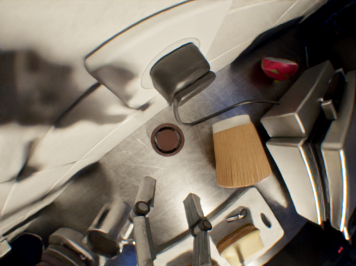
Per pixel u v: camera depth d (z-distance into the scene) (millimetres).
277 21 161
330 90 144
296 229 297
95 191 264
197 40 75
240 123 209
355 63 151
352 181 97
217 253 267
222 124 222
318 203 175
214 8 51
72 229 251
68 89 54
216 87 286
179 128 266
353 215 369
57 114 61
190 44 71
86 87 63
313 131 167
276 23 171
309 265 417
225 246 239
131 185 270
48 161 93
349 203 98
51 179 133
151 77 78
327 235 502
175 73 70
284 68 223
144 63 65
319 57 322
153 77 75
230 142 208
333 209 129
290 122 187
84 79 57
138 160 272
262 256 287
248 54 294
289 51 306
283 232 292
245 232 245
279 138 235
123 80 66
